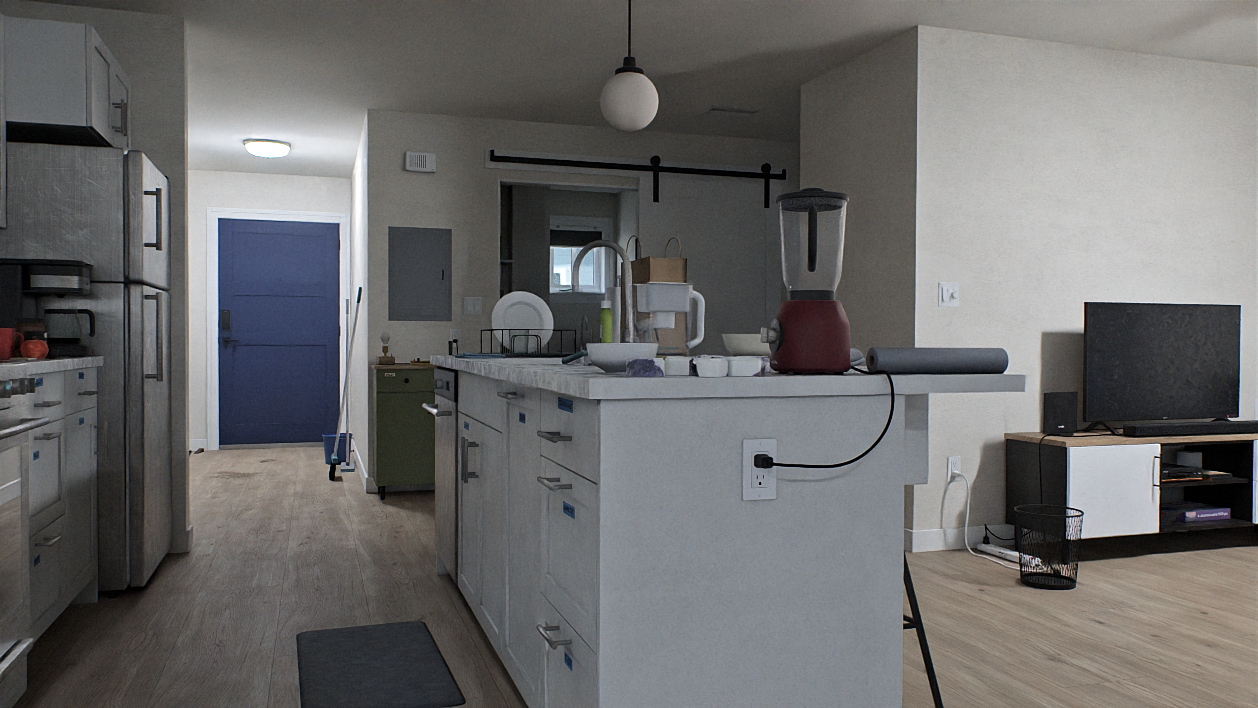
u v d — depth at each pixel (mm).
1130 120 4803
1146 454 4269
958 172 4484
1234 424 4482
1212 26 4408
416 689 2644
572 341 9367
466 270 6271
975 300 4527
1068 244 4694
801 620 1830
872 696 1883
